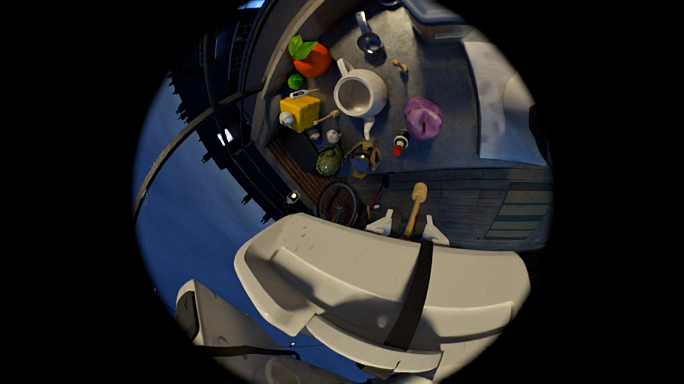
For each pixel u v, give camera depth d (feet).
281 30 1.418
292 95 0.743
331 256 0.196
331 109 1.113
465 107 0.432
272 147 4.091
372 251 0.195
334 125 1.264
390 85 0.663
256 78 3.911
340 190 6.644
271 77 0.749
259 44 1.959
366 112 0.734
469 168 2.533
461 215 3.819
